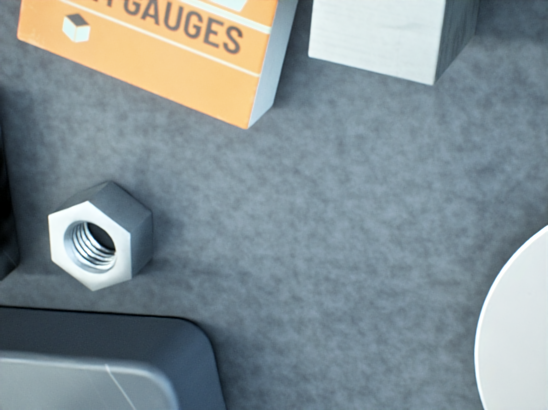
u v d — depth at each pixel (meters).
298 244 0.446
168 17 0.404
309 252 0.446
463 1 0.366
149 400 0.455
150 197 0.461
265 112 0.429
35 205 0.482
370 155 0.422
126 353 0.459
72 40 0.421
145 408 0.457
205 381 0.471
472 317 0.433
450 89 0.402
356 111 0.417
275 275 0.455
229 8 0.395
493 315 0.417
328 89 0.417
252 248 0.454
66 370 0.464
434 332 0.441
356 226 0.435
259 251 0.454
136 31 0.410
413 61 0.358
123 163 0.459
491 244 0.419
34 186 0.479
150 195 0.461
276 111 0.428
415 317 0.441
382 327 0.448
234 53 0.401
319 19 0.363
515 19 0.385
